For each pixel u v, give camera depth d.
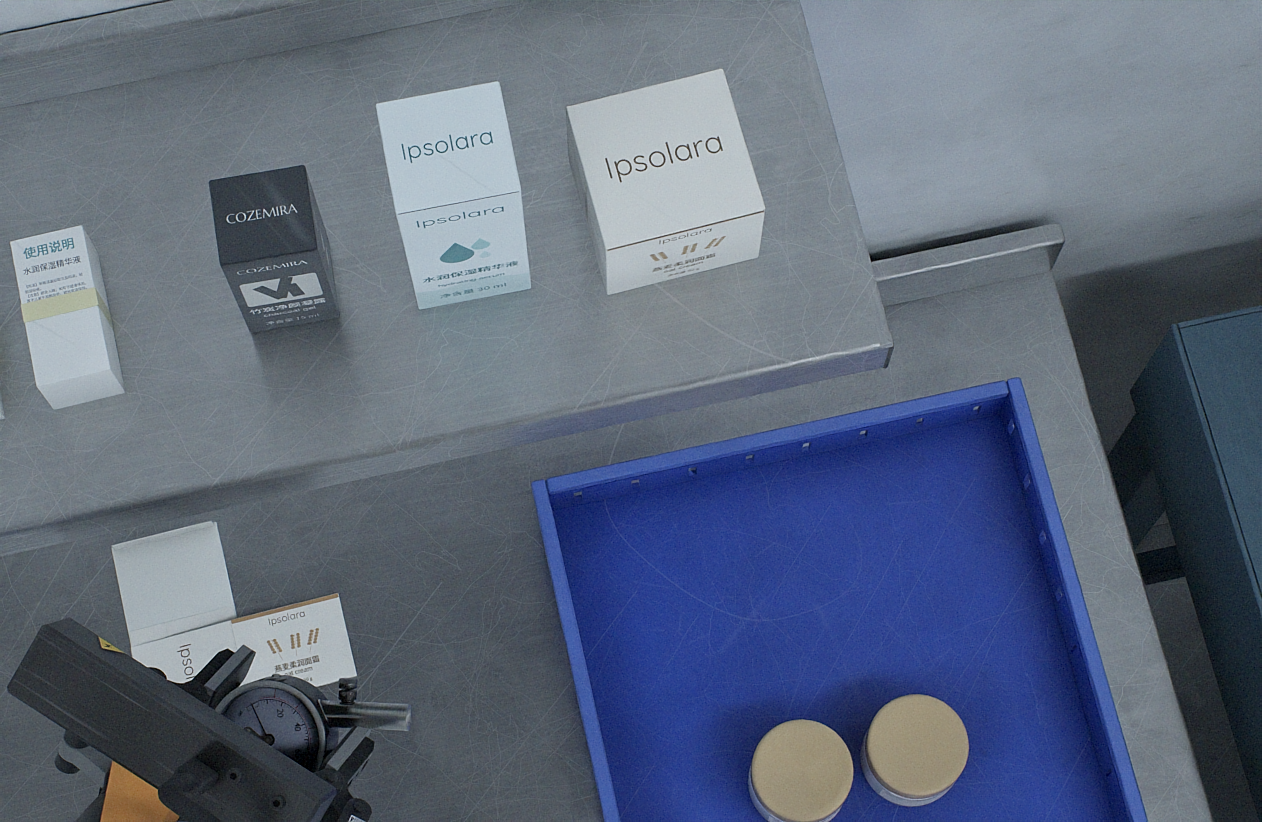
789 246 1.001
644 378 0.983
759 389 1.005
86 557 1.447
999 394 1.426
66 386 0.960
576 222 1.005
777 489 1.450
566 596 1.389
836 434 1.428
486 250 0.946
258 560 1.446
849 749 1.402
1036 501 1.417
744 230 0.965
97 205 1.008
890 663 1.417
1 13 0.977
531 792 1.403
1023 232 1.454
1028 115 1.319
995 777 1.397
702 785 1.396
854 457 1.456
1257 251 1.634
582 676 1.374
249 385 0.984
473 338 0.989
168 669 1.423
